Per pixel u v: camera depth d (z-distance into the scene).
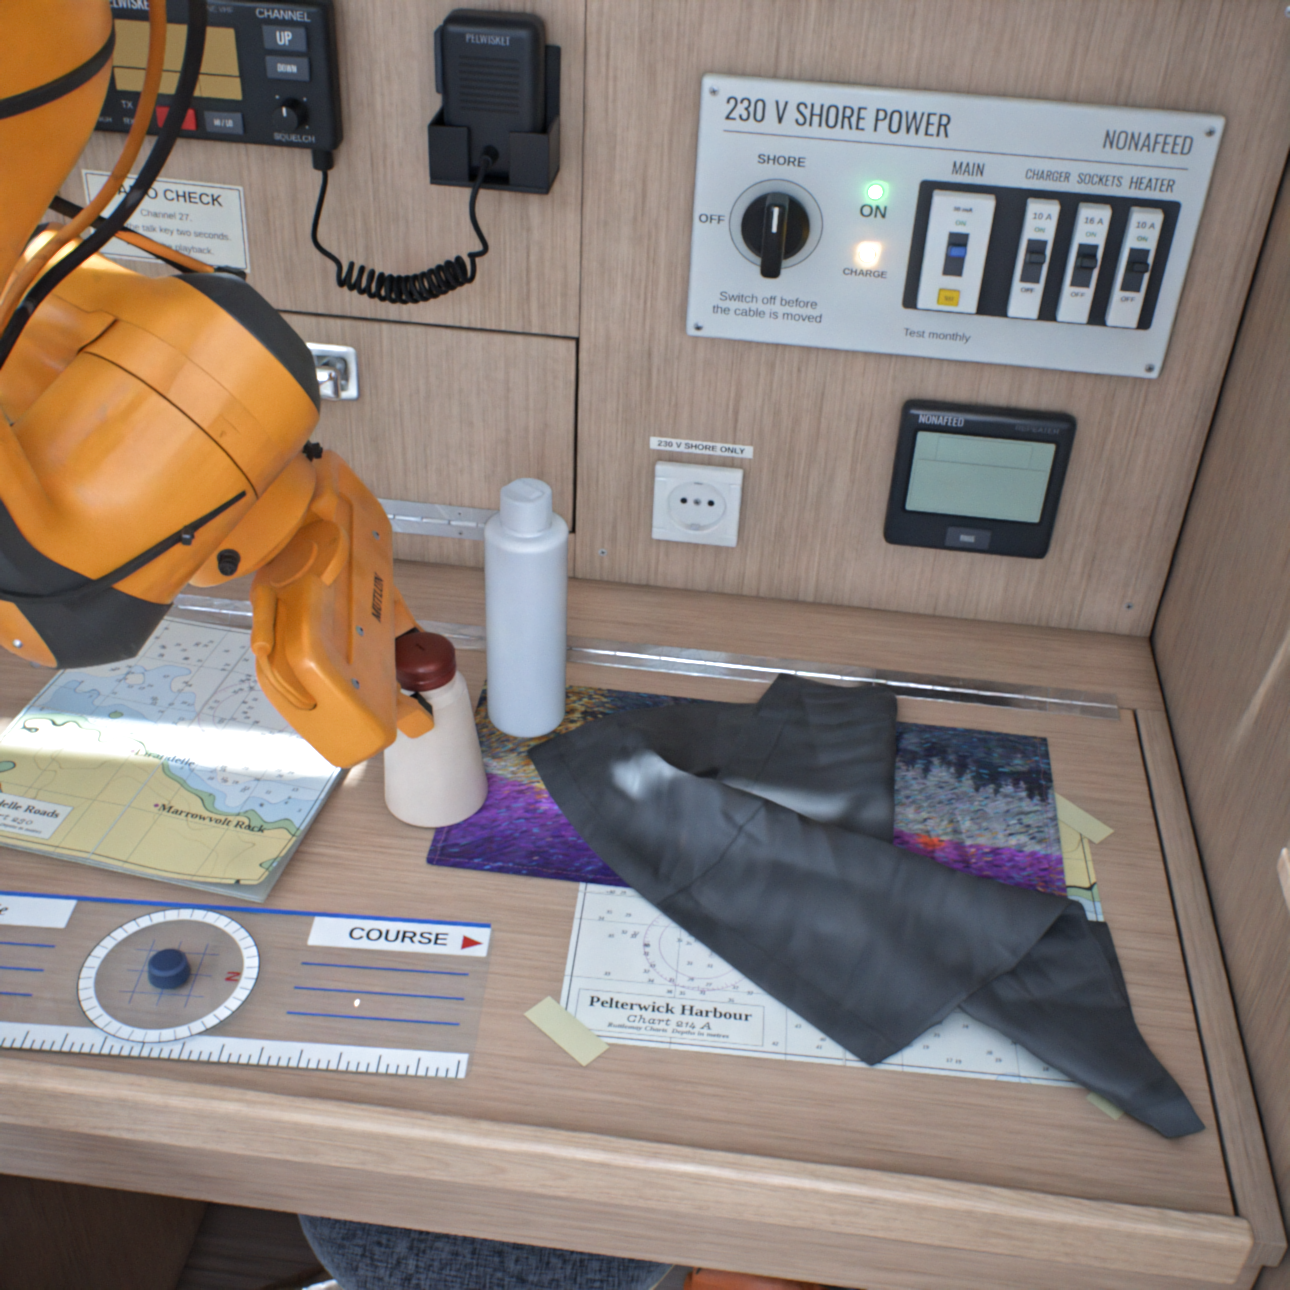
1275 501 0.877
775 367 1.033
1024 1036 0.812
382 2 0.926
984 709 1.047
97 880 0.888
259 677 0.776
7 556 0.598
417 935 0.862
